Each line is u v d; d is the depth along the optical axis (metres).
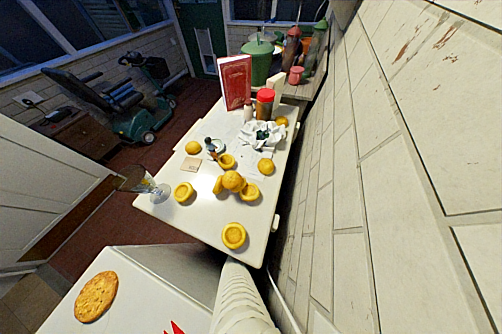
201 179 0.516
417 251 0.107
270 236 0.869
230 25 1.918
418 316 0.095
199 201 0.467
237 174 0.424
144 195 0.488
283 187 0.974
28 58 2.951
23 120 1.181
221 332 0.146
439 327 0.084
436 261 0.095
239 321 0.152
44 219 1.007
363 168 0.198
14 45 2.771
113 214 1.285
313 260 0.257
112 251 0.394
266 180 0.501
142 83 2.002
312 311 0.213
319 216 0.288
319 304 0.202
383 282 0.124
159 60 1.763
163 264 0.454
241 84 0.666
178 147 0.638
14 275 1.001
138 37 1.789
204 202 0.464
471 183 0.090
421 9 0.182
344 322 0.151
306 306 0.233
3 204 0.820
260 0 3.667
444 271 0.089
